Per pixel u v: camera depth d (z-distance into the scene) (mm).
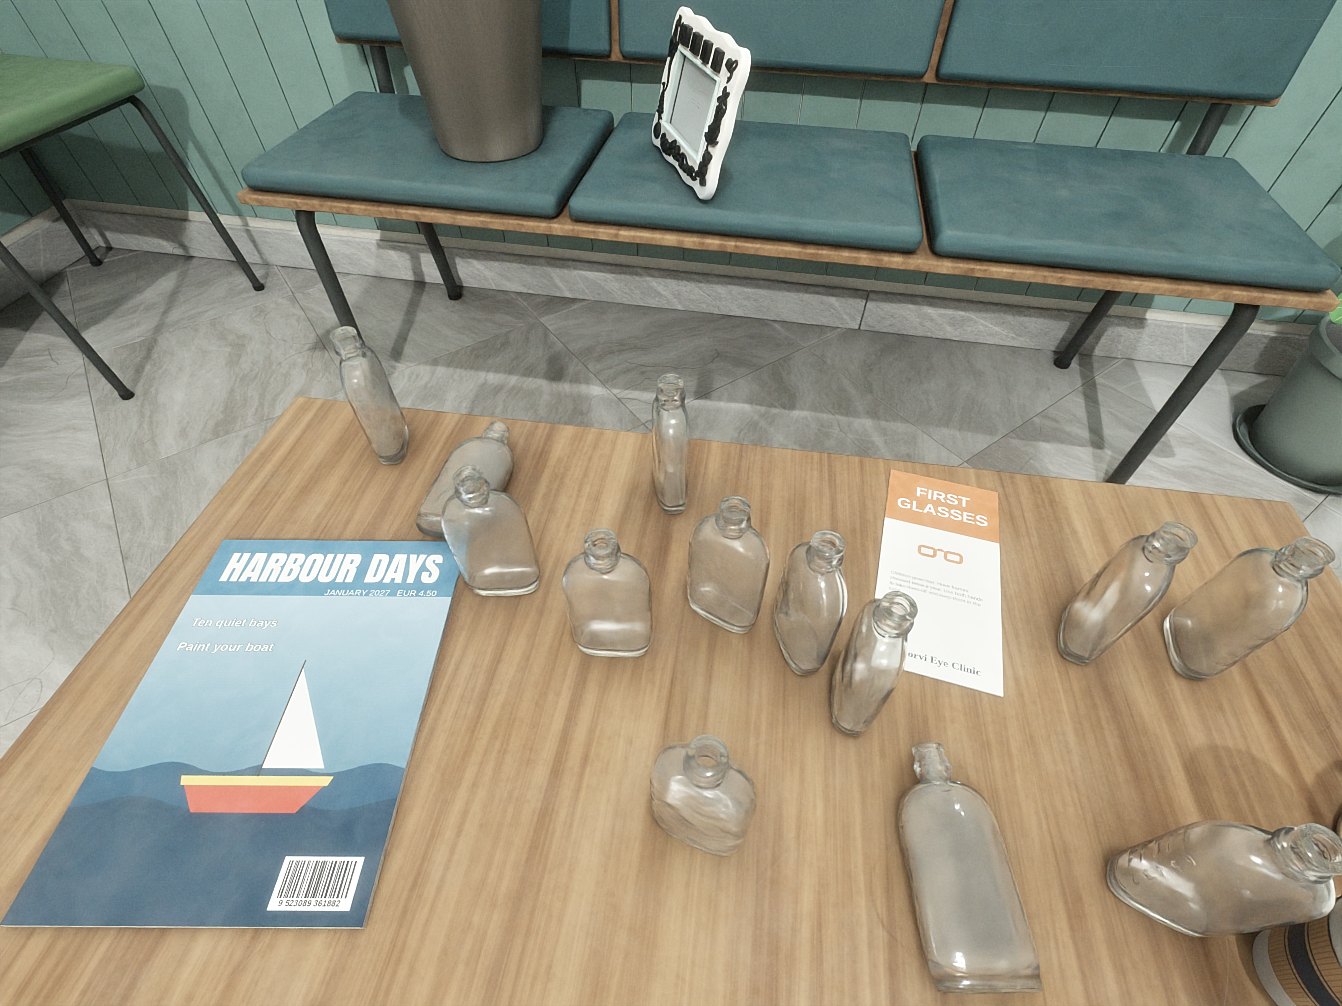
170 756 428
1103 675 477
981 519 572
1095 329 1412
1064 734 448
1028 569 539
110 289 1600
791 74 1157
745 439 1271
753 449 629
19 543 1088
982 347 1478
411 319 1529
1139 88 987
